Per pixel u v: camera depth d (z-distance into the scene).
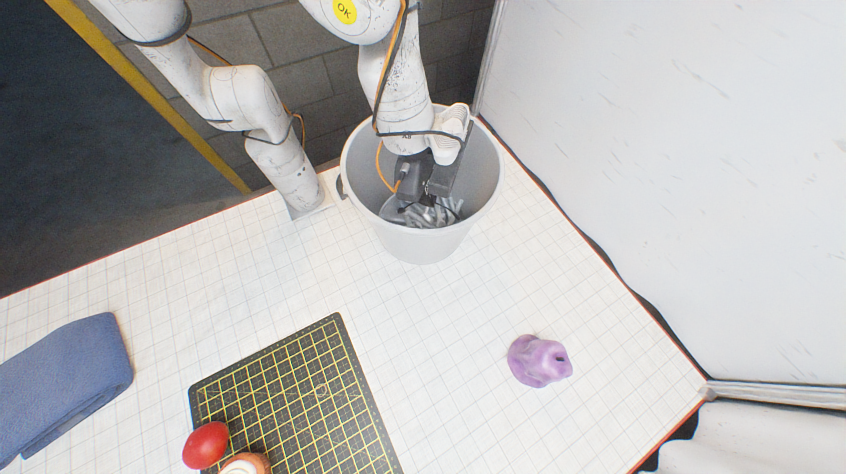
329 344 0.543
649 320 0.595
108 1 0.241
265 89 0.407
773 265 0.392
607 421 0.508
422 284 0.608
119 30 0.281
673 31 0.378
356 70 1.274
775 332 0.422
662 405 0.523
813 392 0.387
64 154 1.575
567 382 0.534
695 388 0.539
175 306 0.563
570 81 0.542
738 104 0.349
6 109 1.711
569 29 0.500
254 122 0.419
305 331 0.551
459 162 0.358
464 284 0.613
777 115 0.327
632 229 0.573
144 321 0.548
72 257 1.308
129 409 0.482
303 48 1.083
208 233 0.639
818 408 0.459
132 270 0.592
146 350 0.525
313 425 0.483
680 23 0.368
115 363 0.484
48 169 1.524
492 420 0.501
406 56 0.261
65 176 1.509
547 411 0.511
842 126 0.291
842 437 0.339
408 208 0.585
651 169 0.478
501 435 0.491
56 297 0.560
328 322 0.561
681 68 0.385
